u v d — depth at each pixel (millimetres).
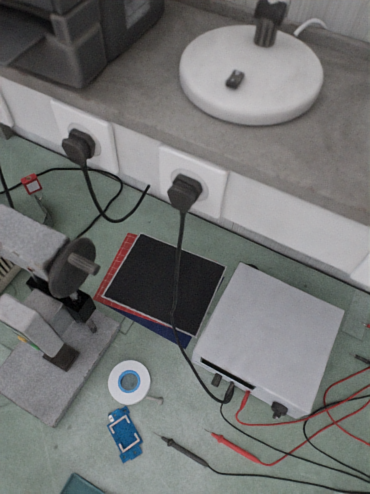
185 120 392
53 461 681
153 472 676
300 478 676
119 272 873
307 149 374
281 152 371
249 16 481
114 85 418
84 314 646
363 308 845
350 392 753
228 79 375
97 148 468
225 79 386
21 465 677
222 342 703
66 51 362
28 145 1079
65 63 375
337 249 409
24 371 727
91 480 667
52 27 368
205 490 663
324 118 398
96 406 730
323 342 707
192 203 416
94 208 971
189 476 674
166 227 945
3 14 378
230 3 485
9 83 468
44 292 634
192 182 416
